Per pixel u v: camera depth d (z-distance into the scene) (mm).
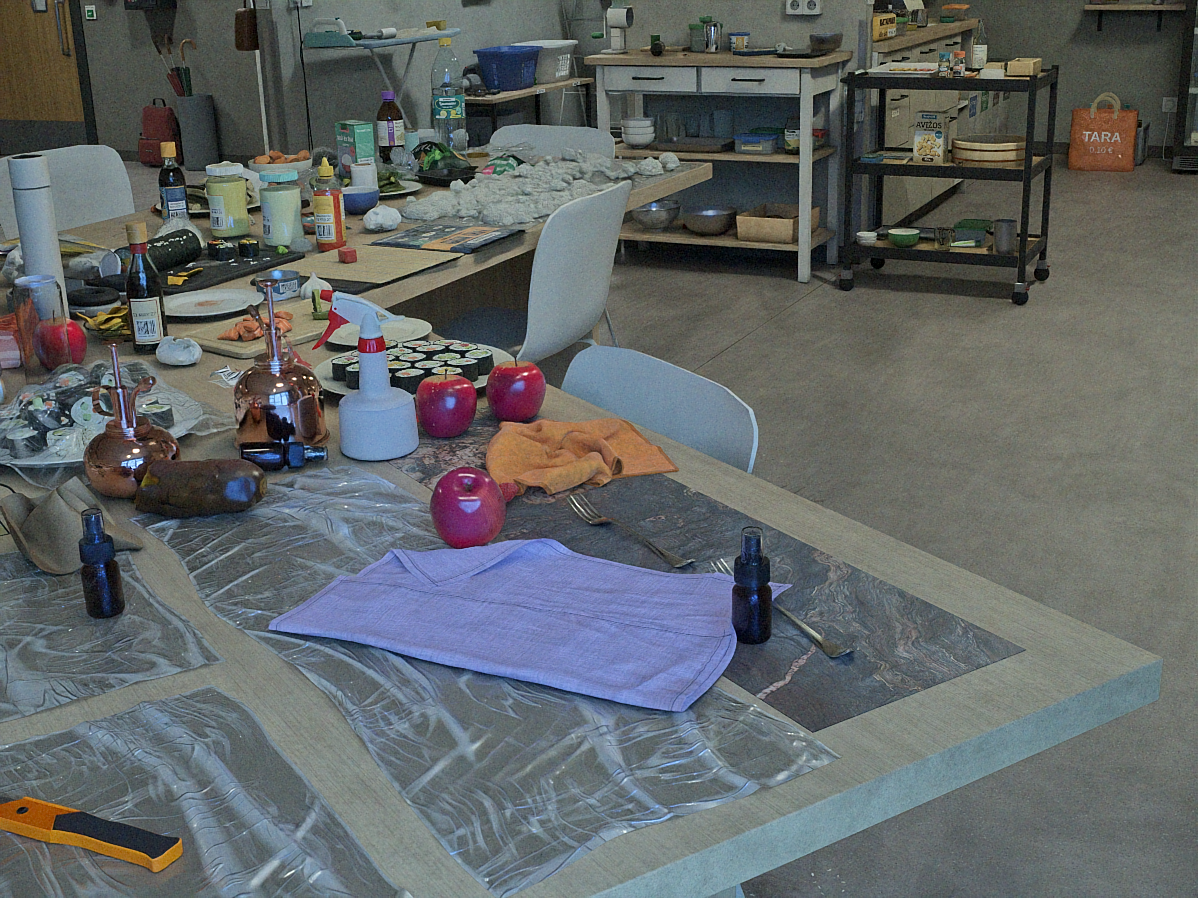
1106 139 8381
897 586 1383
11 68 10236
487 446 1797
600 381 2026
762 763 1095
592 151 4302
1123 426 4157
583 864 982
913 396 4477
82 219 4285
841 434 4160
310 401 1793
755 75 5753
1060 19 8869
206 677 1249
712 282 6011
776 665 1240
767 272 6159
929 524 3515
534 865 983
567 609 1346
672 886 986
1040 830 2313
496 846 1004
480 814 1042
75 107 10087
